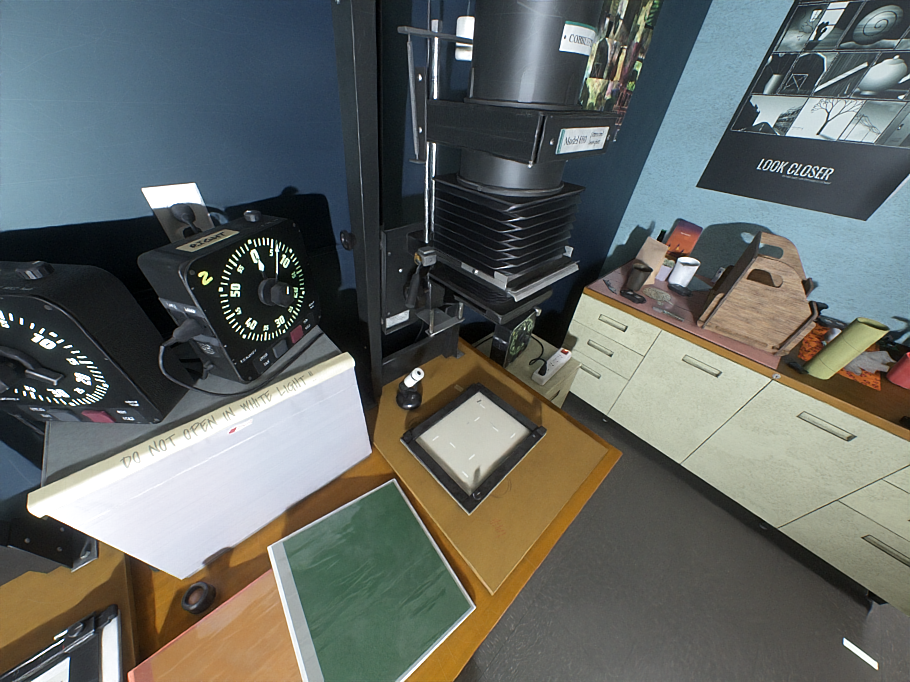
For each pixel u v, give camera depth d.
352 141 0.415
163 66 0.420
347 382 0.565
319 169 0.613
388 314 0.668
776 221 1.369
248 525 0.587
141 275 0.516
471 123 0.347
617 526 1.354
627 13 0.960
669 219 1.654
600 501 1.434
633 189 1.707
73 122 0.396
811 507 1.164
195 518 0.493
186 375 0.444
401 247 0.573
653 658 1.039
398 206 0.775
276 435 0.517
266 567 0.573
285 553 0.552
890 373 1.067
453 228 0.441
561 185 0.402
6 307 0.294
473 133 0.351
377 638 0.481
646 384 1.451
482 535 0.616
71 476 0.362
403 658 0.468
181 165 0.481
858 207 1.193
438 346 0.956
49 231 0.428
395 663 0.462
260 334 0.477
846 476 1.053
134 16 0.386
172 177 0.481
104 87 0.398
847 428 1.002
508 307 0.475
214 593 0.527
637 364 1.444
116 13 0.376
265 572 0.567
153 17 0.395
